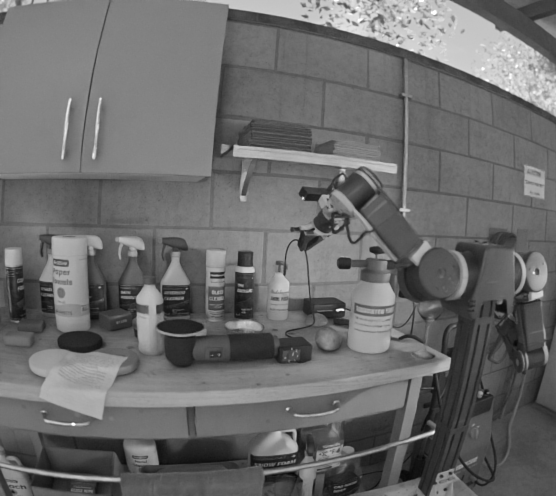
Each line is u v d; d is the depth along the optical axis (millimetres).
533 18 1660
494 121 1733
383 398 963
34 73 804
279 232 1394
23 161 831
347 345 1072
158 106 954
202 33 966
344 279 1505
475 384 766
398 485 946
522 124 1826
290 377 839
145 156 959
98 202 1160
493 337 1889
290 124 1145
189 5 938
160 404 702
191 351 829
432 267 674
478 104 1684
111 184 1169
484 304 735
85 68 862
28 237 1075
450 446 774
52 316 1040
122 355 801
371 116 1474
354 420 1608
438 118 1596
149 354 881
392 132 1516
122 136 930
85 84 870
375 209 683
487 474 1474
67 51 832
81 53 849
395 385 972
